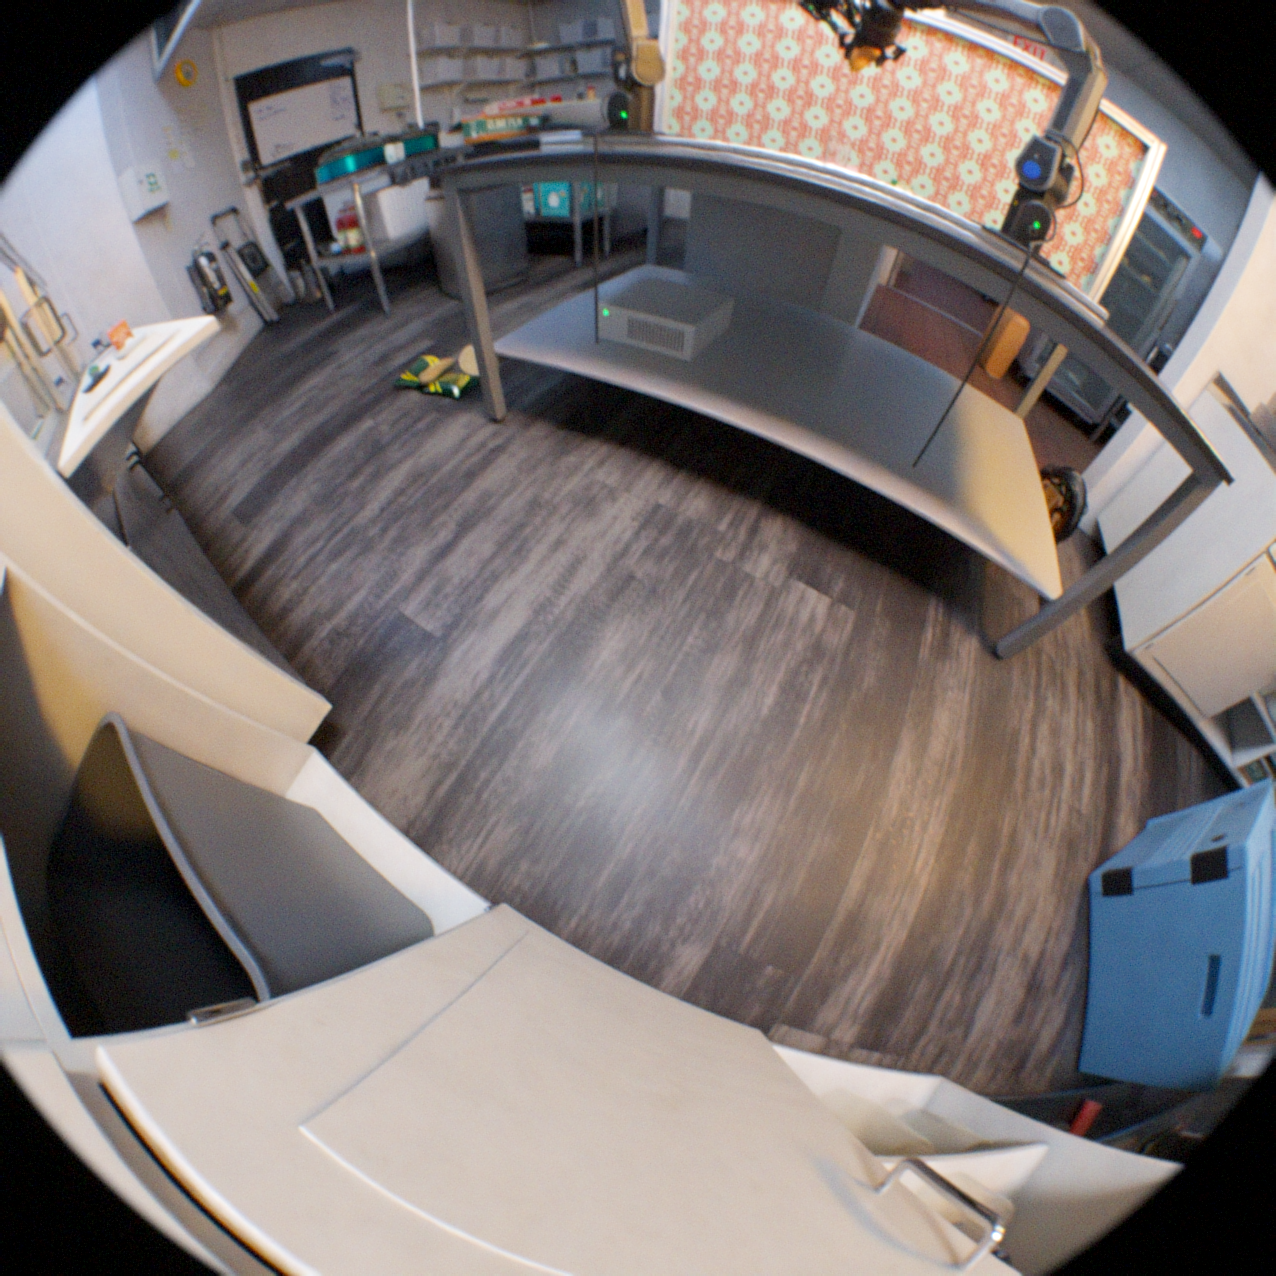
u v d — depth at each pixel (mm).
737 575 935
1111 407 1425
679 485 1056
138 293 709
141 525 345
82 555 180
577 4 1102
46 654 140
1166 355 821
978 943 552
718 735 770
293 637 817
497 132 1213
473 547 945
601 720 776
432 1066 130
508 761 731
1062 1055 334
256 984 146
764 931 604
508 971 307
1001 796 702
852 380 985
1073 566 1051
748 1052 331
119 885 209
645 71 289
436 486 1036
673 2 359
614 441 1129
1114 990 330
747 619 885
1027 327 1377
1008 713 795
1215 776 623
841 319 1269
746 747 761
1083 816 656
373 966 192
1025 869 616
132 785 246
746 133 790
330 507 1003
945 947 559
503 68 1640
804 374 970
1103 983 374
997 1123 173
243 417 1277
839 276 1133
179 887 311
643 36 232
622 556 946
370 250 1290
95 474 245
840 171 329
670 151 398
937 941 568
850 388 961
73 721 178
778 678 826
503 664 817
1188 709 643
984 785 717
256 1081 53
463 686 792
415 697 775
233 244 1273
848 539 1005
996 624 912
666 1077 225
